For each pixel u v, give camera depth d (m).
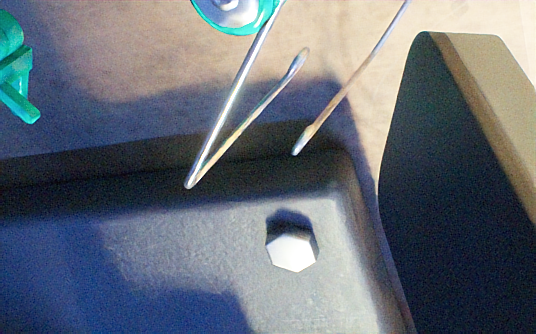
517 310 0.056
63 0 0.241
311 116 0.247
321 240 0.247
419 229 0.075
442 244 0.070
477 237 0.063
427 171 0.074
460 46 0.073
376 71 0.233
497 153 0.060
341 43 0.230
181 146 0.266
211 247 0.259
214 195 0.249
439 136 0.071
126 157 0.274
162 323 0.288
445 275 0.069
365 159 0.253
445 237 0.069
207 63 0.244
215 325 0.283
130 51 0.247
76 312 0.295
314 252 0.246
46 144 0.278
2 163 0.288
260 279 0.264
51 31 0.249
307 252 0.245
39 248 0.277
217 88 0.248
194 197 0.251
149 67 0.249
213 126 0.139
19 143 0.280
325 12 0.225
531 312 0.054
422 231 0.075
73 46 0.250
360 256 0.251
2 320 0.307
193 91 0.251
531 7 0.212
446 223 0.069
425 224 0.074
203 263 0.265
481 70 0.070
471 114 0.064
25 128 0.275
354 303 0.261
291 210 0.243
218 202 0.248
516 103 0.066
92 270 0.279
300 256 0.246
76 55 0.252
